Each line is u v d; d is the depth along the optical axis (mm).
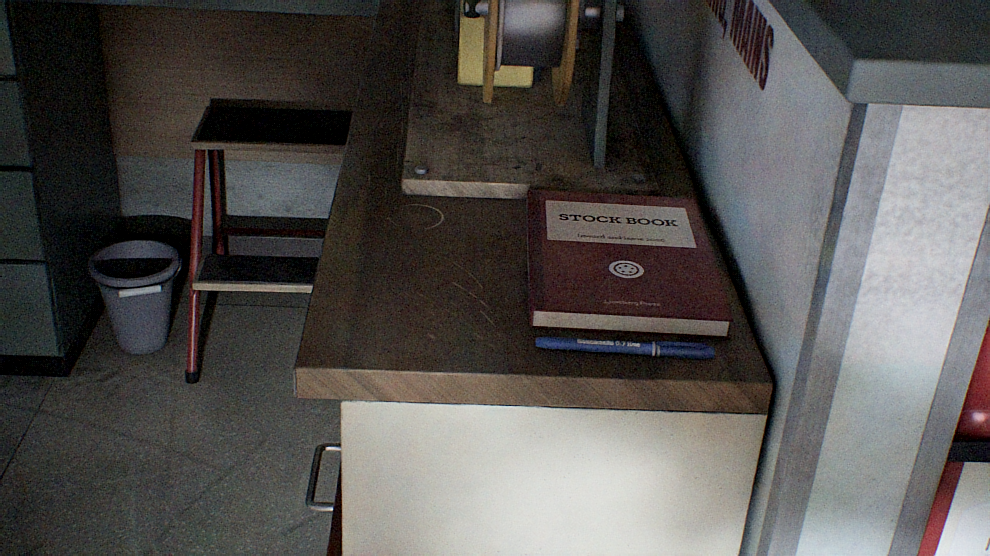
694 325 981
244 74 2496
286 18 2438
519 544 1008
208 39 2457
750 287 1036
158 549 1945
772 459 949
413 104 1368
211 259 2332
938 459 903
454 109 1361
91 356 2426
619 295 1000
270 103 2529
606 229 1108
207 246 2717
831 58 778
